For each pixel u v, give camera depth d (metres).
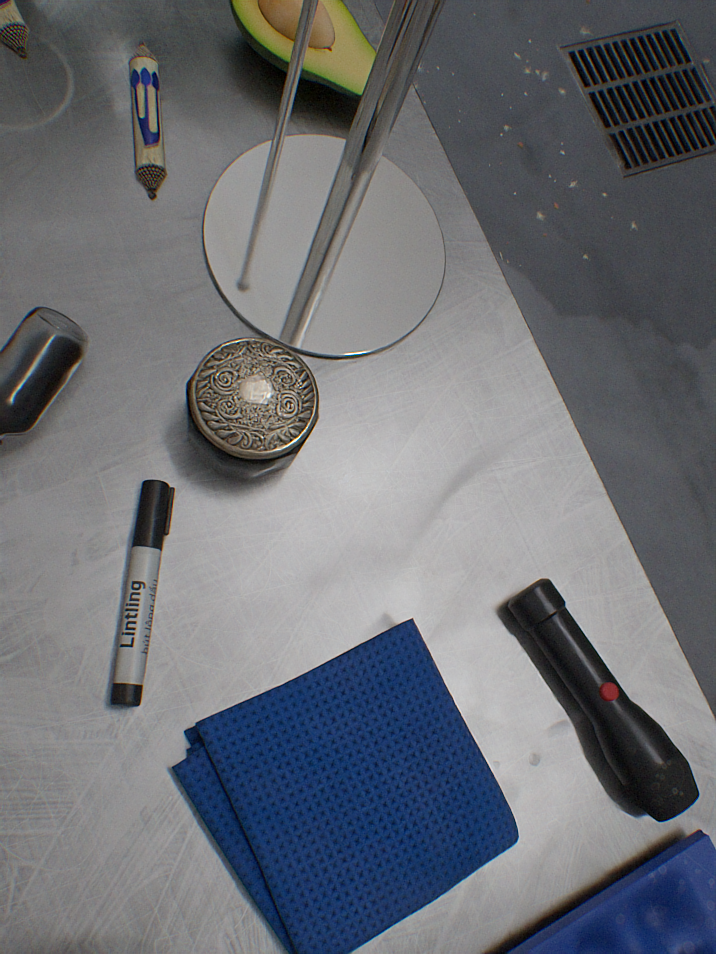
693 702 0.692
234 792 0.581
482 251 0.730
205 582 0.617
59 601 0.590
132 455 0.622
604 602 0.691
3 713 0.567
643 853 0.656
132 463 0.621
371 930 0.581
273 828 0.583
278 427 0.599
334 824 0.593
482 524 0.679
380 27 0.750
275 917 0.574
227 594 0.619
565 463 0.708
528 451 0.702
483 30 1.896
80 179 0.655
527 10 1.937
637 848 0.656
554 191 1.855
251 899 0.581
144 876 0.568
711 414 1.838
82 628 0.590
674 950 0.625
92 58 0.677
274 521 0.638
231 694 0.605
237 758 0.586
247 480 0.639
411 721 0.621
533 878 0.632
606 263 1.850
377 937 0.596
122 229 0.655
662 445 1.792
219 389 0.593
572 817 0.648
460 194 0.736
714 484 1.804
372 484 0.663
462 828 0.614
